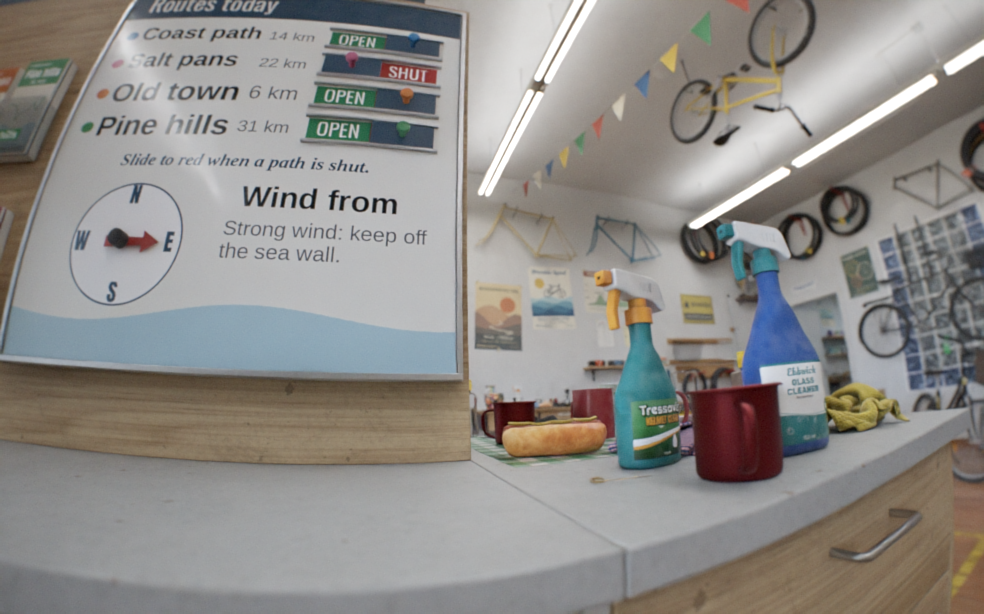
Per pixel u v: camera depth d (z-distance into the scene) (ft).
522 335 13.151
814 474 0.844
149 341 1.361
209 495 0.853
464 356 1.833
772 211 17.005
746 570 0.763
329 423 1.577
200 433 1.387
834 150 11.785
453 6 7.316
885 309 11.623
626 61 8.947
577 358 13.574
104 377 1.285
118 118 1.484
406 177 1.915
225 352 1.466
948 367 9.692
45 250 1.245
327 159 1.807
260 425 1.481
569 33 6.650
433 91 2.097
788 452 1.112
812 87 9.054
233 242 1.576
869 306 12.840
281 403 1.532
